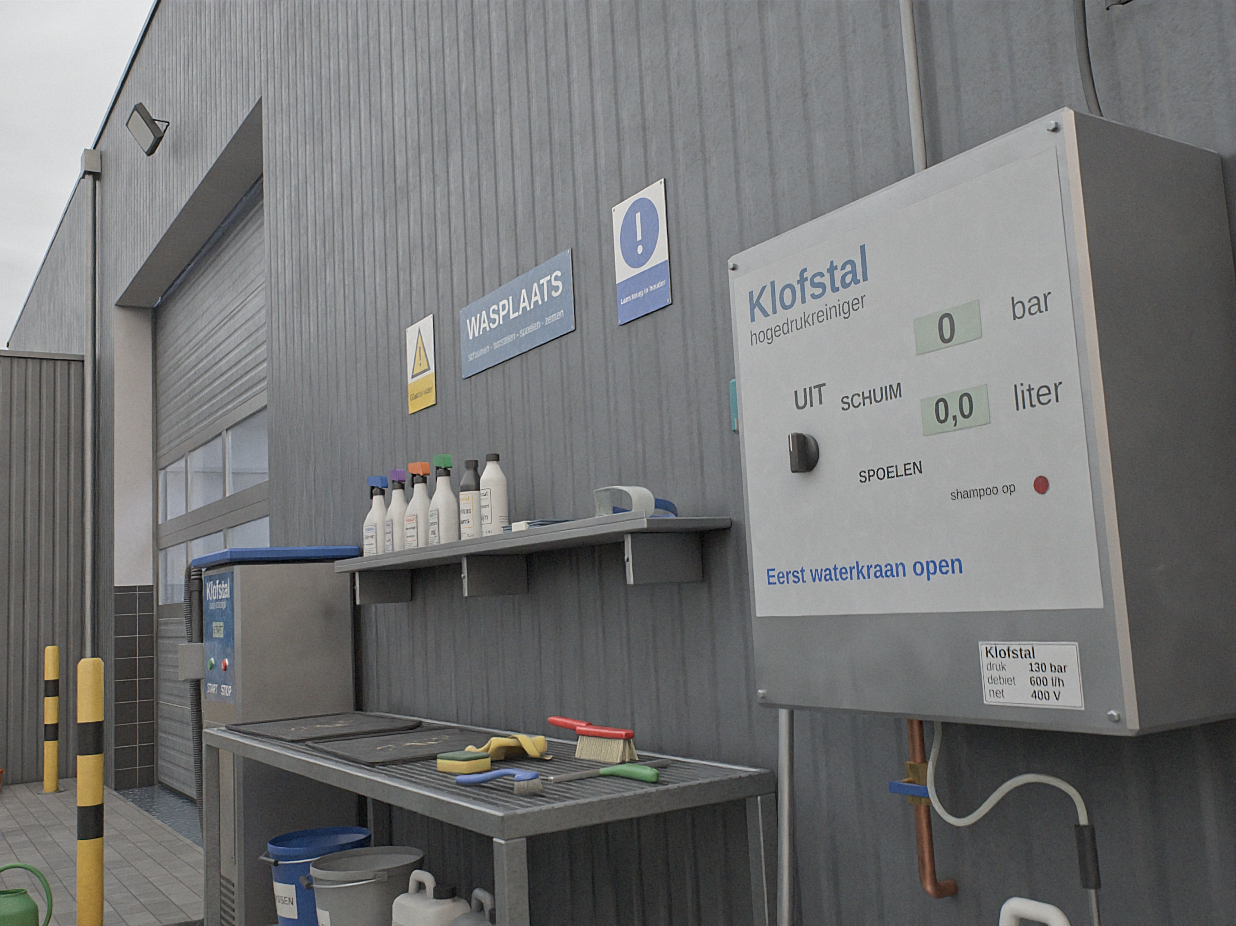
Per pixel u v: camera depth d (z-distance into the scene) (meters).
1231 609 1.269
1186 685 1.205
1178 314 1.290
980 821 1.676
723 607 2.198
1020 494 1.269
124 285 7.864
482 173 3.135
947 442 1.358
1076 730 1.211
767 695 1.624
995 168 1.308
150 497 8.157
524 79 2.937
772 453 1.625
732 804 2.162
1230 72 1.386
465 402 3.196
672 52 2.381
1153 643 1.184
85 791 4.173
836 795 1.928
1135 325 1.242
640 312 2.454
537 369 2.846
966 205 1.341
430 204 3.432
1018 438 1.273
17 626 8.527
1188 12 1.432
